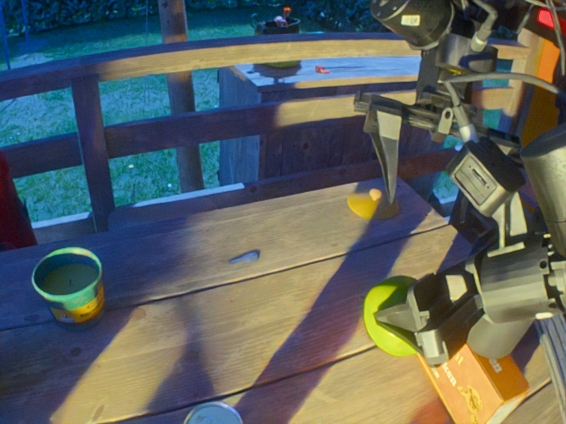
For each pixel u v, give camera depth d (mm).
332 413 532
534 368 549
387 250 784
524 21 356
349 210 881
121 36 4755
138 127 1220
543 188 208
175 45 1146
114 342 628
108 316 668
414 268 745
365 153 1724
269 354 613
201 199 1298
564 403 473
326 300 693
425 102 371
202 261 768
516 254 250
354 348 616
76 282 640
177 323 660
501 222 258
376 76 1530
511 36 4719
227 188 1449
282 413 536
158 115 2997
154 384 573
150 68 1112
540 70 1575
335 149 1665
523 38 1481
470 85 369
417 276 728
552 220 211
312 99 1354
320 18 4965
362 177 1595
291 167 1649
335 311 674
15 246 1040
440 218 858
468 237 1867
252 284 724
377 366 587
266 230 834
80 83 1074
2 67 4146
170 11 1475
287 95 1469
